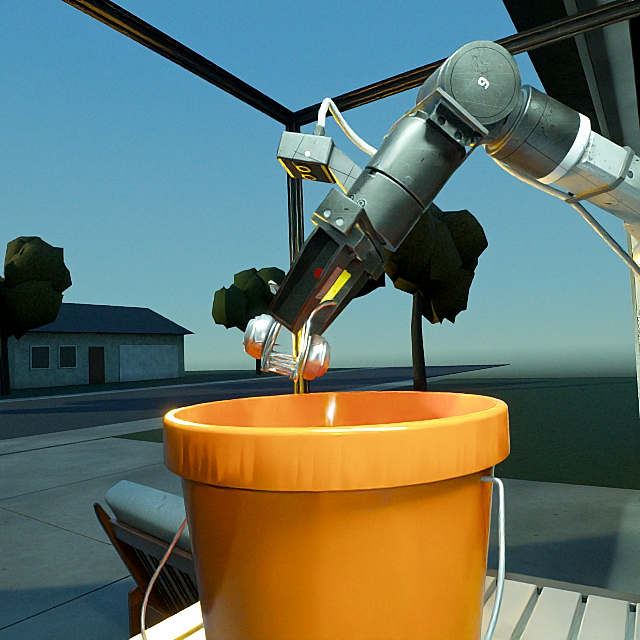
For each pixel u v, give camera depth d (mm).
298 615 287
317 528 281
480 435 303
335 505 280
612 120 2078
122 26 596
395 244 379
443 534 298
